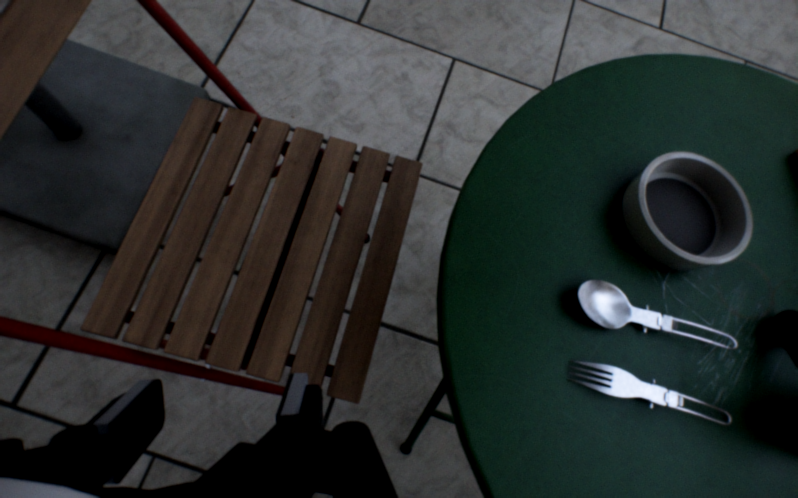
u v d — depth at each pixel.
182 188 0.636
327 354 0.591
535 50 1.404
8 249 1.021
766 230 0.445
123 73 1.128
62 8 0.441
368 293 0.623
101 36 1.222
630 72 0.487
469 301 0.383
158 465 0.927
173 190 0.633
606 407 0.369
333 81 1.272
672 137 0.466
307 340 0.593
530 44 1.409
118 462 0.154
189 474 0.929
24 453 0.139
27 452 0.142
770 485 0.367
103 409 0.168
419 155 1.236
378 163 0.688
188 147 0.657
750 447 0.375
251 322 0.591
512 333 0.379
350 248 0.640
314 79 1.266
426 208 1.187
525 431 0.355
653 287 0.409
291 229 0.673
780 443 0.379
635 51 1.457
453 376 0.361
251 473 0.116
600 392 0.373
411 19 1.379
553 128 0.450
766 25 1.576
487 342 0.374
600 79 0.478
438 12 1.401
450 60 1.348
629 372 0.381
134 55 1.217
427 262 1.141
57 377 0.954
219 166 0.654
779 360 0.403
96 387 0.957
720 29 1.541
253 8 1.315
